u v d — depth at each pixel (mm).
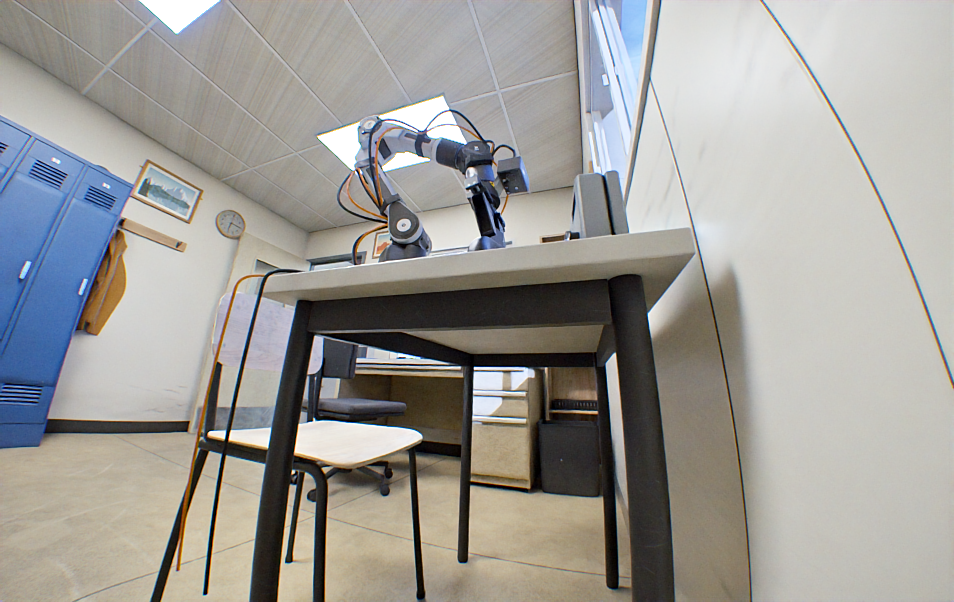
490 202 539
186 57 1731
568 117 2212
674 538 479
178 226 2583
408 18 1594
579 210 378
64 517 777
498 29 1644
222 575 709
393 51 1775
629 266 306
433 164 2752
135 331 2199
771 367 212
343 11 1550
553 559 950
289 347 449
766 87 185
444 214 3401
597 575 847
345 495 1464
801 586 158
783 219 188
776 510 198
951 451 85
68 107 1805
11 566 563
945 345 88
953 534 84
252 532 981
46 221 1472
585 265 307
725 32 222
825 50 130
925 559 91
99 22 1440
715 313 310
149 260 2343
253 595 331
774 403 208
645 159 540
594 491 1554
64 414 1687
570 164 2694
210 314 2801
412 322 403
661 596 221
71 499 896
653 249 286
